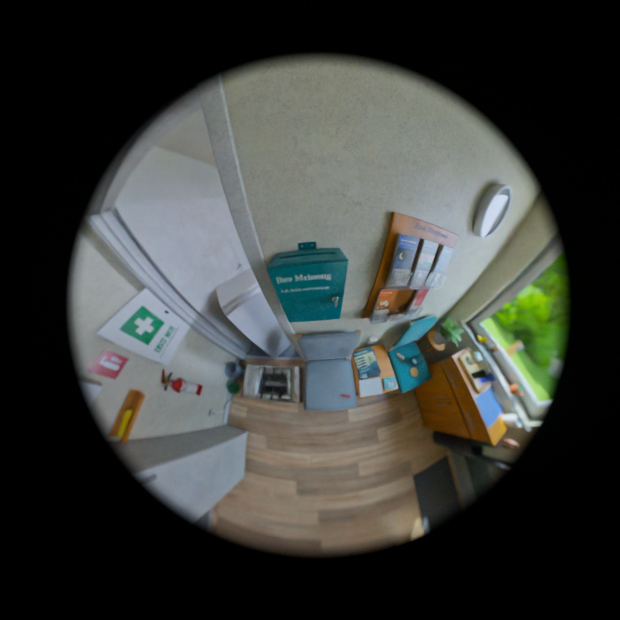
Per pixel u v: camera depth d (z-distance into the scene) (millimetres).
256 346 1531
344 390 738
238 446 469
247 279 852
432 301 588
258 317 889
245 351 1423
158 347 307
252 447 568
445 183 123
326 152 128
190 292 606
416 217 231
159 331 333
